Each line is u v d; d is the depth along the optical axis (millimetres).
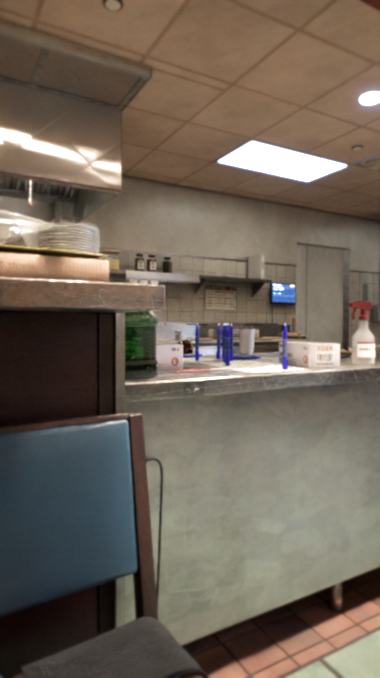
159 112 3243
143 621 876
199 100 3067
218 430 1309
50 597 825
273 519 1421
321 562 1531
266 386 1378
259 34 2368
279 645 1476
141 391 1172
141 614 923
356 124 3430
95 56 2510
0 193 3864
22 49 2437
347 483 1585
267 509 1407
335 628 1559
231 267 5309
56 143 2898
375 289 6580
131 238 4678
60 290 719
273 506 1419
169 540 1238
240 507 1355
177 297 4964
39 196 3950
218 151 3971
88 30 2340
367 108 3172
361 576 1882
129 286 777
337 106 3145
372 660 1411
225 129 3523
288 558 1456
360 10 2184
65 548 846
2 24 2271
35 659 929
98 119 3030
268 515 1410
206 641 1493
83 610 977
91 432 907
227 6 2160
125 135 3641
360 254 6402
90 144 3009
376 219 6507
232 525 1342
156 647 805
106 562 887
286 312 5747
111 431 930
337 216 6157
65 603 957
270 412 1404
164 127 3490
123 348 995
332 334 6787
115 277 4602
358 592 1774
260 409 1384
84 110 2983
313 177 4652
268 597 1418
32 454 839
